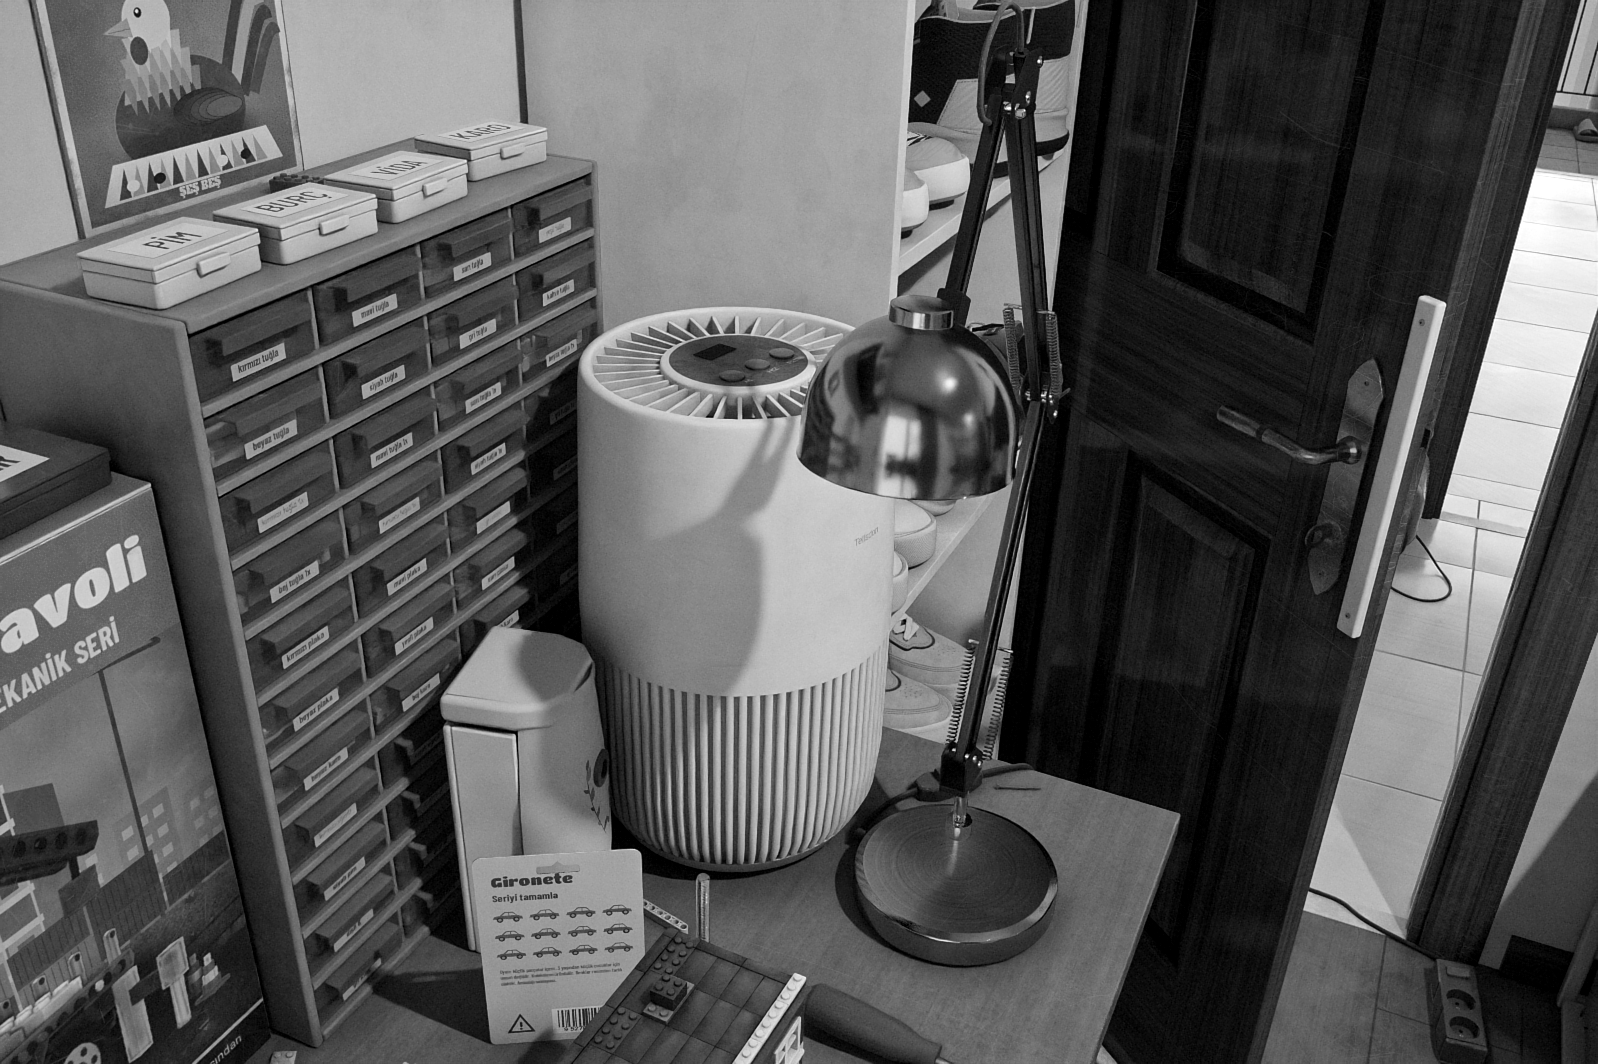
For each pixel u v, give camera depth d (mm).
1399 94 1169
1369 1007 1983
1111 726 1730
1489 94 1092
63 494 733
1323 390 1309
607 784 1020
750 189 1139
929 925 1045
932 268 1664
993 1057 976
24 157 794
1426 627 2889
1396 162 1185
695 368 1000
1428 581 3057
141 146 859
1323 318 1292
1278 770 1464
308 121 986
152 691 800
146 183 869
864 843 1125
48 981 778
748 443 923
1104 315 1589
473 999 1008
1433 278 1173
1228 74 1345
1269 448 1388
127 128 847
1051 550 1778
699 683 1008
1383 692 2679
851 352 742
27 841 743
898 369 724
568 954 944
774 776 1057
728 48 1095
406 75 1066
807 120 1092
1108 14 1497
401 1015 993
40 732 735
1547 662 1813
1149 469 1585
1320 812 1432
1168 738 1629
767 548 959
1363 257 1236
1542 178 6316
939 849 1118
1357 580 1299
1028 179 885
